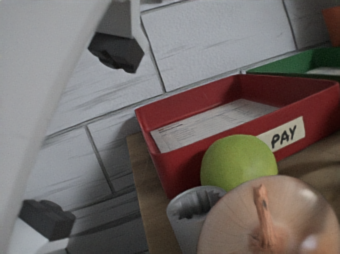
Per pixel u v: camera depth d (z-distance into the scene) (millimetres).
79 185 621
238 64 630
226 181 188
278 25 629
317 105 263
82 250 657
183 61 607
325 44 665
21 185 53
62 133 594
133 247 680
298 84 364
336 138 266
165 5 579
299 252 85
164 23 582
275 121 258
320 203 101
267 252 85
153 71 600
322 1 639
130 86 597
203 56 612
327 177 209
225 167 192
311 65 617
